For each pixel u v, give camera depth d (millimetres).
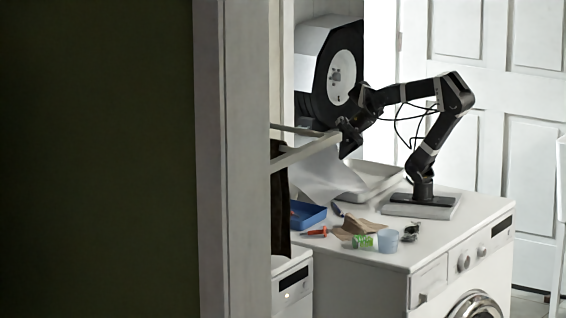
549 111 6046
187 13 3086
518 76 6081
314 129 8570
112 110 3283
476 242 4362
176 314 3337
